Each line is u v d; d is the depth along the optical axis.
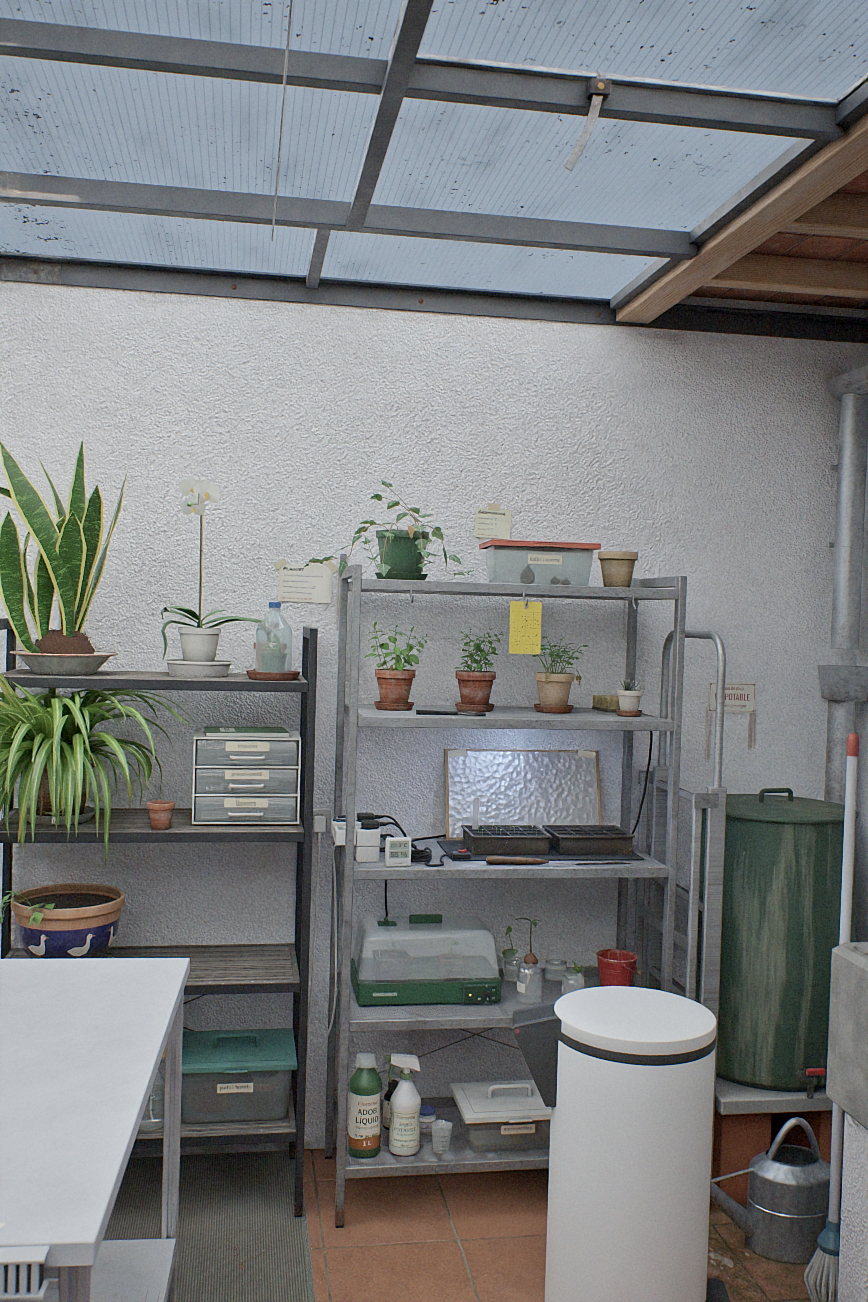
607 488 3.374
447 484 3.297
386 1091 3.335
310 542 3.240
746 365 3.428
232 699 3.221
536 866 2.962
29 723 2.709
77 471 2.982
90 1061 1.861
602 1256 2.364
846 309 3.476
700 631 3.105
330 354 3.230
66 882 3.166
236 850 3.238
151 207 2.519
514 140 2.234
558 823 3.324
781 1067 3.048
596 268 3.032
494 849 3.066
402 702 3.062
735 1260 2.795
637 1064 2.334
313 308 3.216
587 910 3.413
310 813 2.891
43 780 2.881
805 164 2.221
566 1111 2.426
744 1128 3.054
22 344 3.096
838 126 2.052
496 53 1.909
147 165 2.417
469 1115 2.968
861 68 1.925
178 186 2.531
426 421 3.280
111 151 2.348
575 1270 2.402
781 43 1.850
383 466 3.265
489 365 3.302
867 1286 2.400
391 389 3.260
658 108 1.997
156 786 3.196
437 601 3.304
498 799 3.310
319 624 3.253
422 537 2.963
